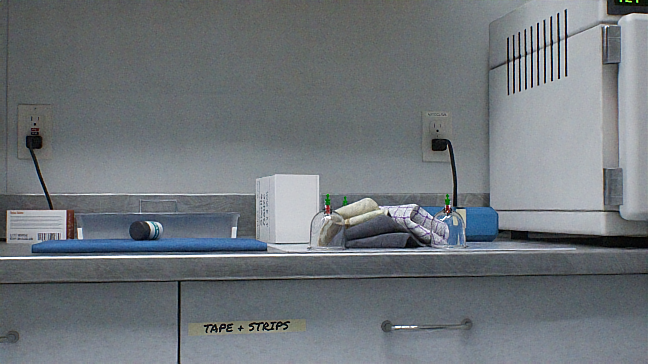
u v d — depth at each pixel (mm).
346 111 2058
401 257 1416
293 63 2041
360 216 1525
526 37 1857
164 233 1762
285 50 2039
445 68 2101
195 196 1976
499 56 2003
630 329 1515
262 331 1411
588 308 1504
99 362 1368
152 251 1432
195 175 1996
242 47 2022
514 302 1482
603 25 1551
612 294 1511
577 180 1630
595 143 1563
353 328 1436
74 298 1365
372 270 1408
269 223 1730
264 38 2031
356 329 1436
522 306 1484
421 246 1538
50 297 1359
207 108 2005
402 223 1555
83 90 1961
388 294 1447
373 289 1443
